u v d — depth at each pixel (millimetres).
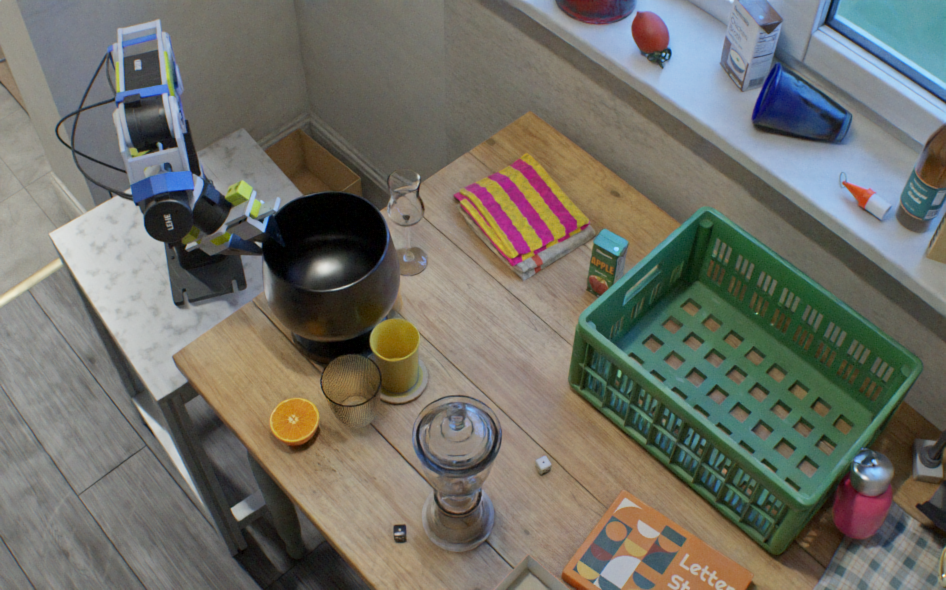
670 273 1573
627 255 1688
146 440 2313
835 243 1510
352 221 1544
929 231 1414
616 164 1828
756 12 1477
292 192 1867
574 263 1677
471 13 1900
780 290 1504
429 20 2025
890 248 1395
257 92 2540
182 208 1258
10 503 2213
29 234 2661
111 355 2084
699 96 1562
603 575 1349
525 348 1582
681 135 1646
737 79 1567
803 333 1602
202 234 1406
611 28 1652
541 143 1831
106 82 2177
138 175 1267
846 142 1512
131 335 1685
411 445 1485
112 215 1835
